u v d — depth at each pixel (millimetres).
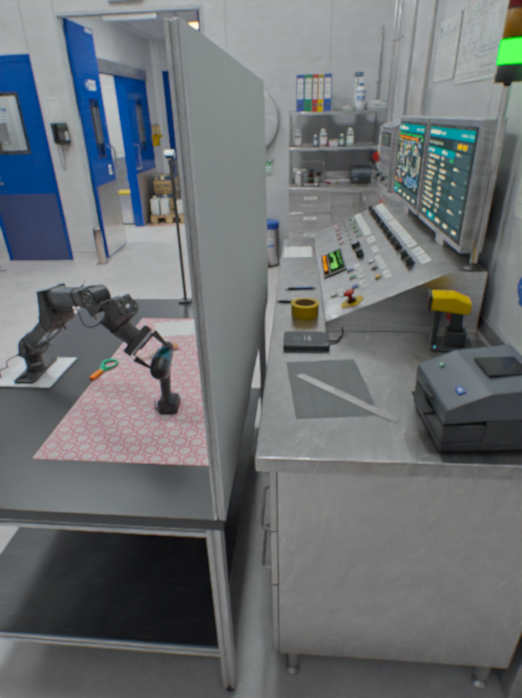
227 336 1040
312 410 1166
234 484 1875
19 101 4996
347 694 1391
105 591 1467
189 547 1608
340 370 1342
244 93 1266
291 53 4585
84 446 1305
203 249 774
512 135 1366
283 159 5044
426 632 1259
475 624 1226
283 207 5280
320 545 1136
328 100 4423
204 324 825
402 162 2325
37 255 5800
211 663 1481
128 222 7607
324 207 4694
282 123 4881
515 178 1344
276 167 5088
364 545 1124
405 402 1186
